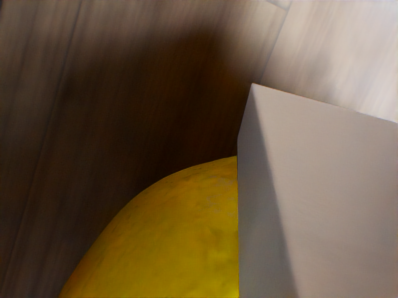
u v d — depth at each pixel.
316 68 0.107
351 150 0.053
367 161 0.052
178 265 0.063
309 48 0.106
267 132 0.052
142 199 0.078
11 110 0.116
